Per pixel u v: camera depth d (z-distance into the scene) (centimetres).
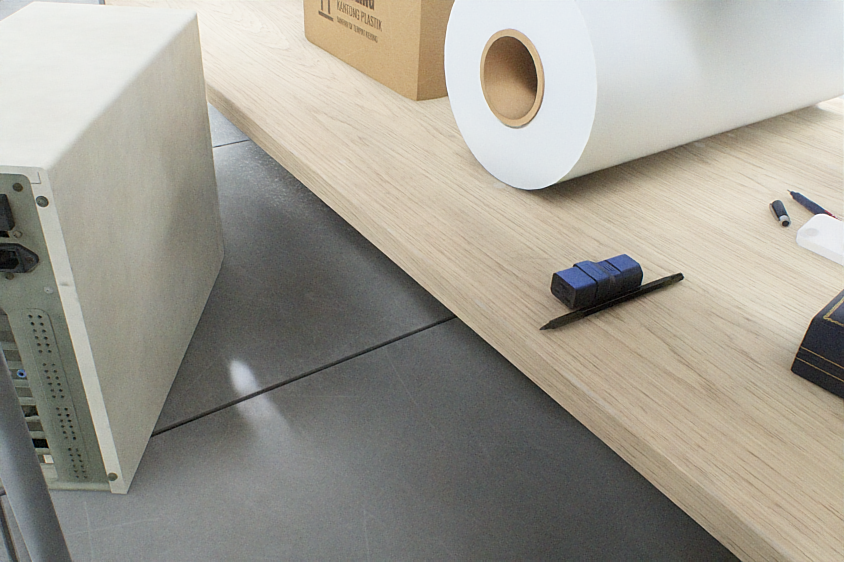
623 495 71.3
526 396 81.9
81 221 56.3
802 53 77.3
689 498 45.3
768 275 63.5
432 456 74.1
